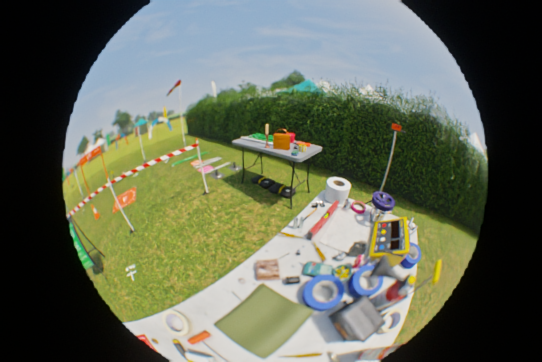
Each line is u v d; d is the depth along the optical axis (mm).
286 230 658
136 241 1050
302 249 555
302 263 491
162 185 2353
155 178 2613
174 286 764
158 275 795
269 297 355
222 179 2619
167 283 761
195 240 1344
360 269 380
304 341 186
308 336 203
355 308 201
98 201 1341
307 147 1850
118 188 2034
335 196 799
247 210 1877
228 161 3408
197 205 1908
